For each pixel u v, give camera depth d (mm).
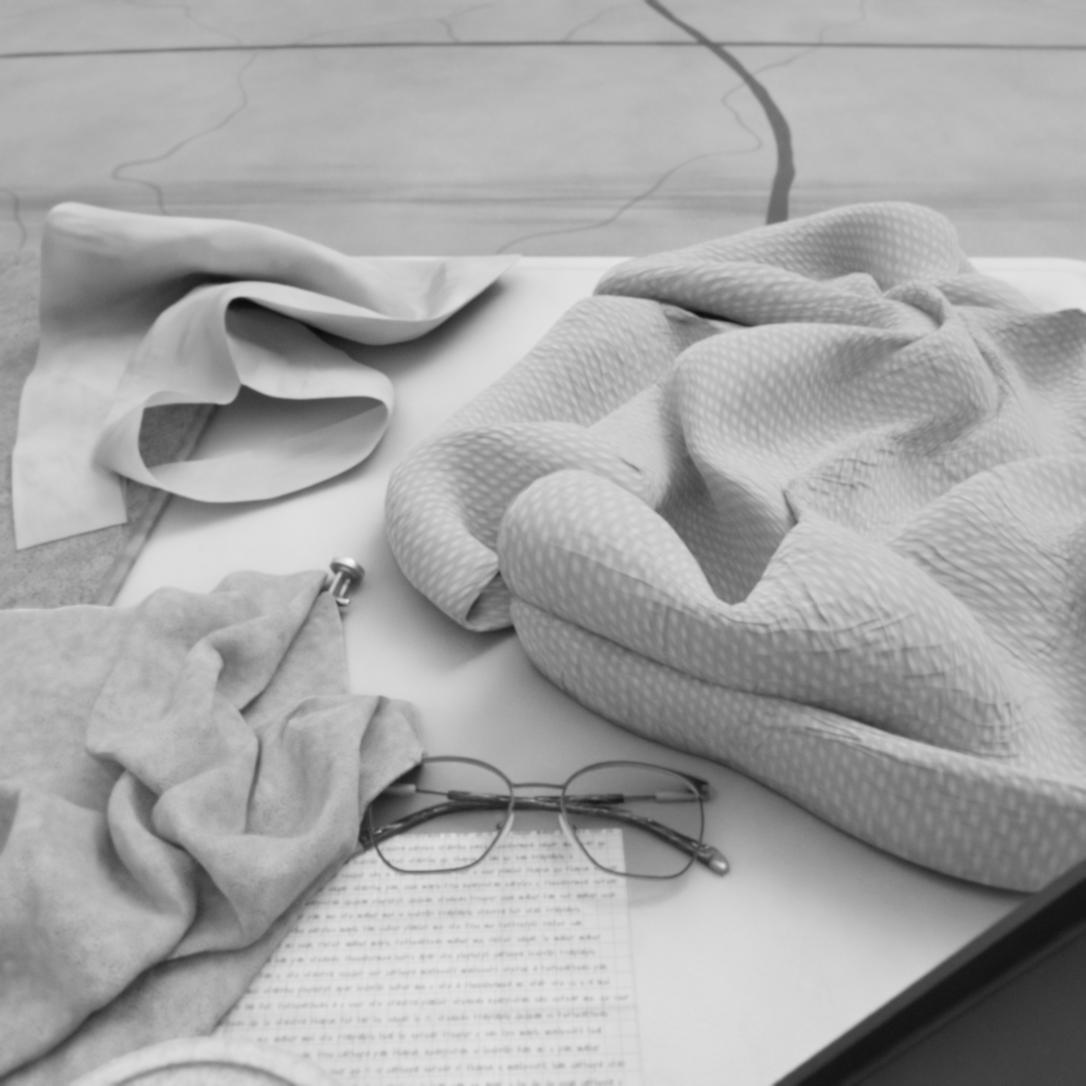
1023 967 187
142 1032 302
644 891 336
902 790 318
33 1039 295
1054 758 343
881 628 323
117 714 369
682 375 478
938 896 330
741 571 429
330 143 2916
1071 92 3010
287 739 364
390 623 435
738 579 429
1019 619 385
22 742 384
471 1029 304
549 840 351
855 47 3432
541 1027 303
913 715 333
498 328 626
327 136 2962
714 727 350
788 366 451
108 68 3569
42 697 395
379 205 2564
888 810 326
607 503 358
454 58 3508
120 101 3281
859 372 473
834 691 329
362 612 441
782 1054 295
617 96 3138
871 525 431
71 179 2777
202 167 2810
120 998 309
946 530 400
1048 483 416
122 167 2832
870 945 319
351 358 605
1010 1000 185
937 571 396
